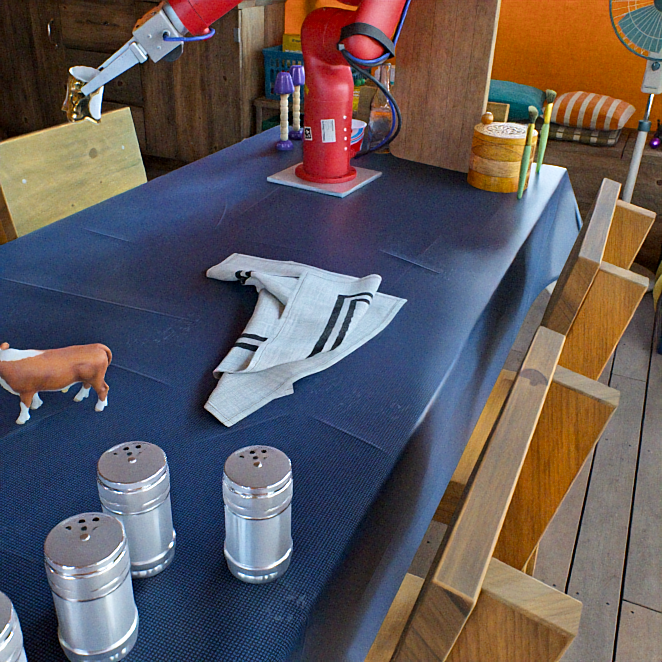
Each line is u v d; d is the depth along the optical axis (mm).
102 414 763
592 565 1633
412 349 902
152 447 563
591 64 3412
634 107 3404
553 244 1648
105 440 725
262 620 541
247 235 1215
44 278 1041
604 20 3314
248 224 1259
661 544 1697
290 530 576
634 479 1930
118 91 3918
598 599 1549
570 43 3393
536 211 1367
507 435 592
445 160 1594
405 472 750
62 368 728
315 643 580
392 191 1448
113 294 1006
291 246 1180
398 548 812
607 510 1792
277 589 567
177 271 1080
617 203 1194
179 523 629
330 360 872
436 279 1089
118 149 1540
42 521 625
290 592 565
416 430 763
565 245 1664
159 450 560
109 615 485
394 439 739
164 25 1127
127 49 1142
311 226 1262
